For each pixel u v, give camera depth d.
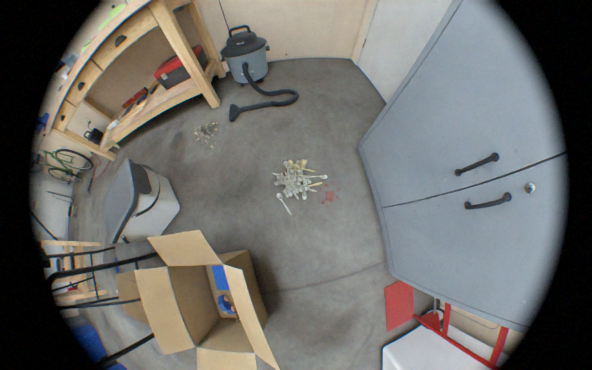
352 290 0.588
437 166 0.292
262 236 0.662
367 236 0.664
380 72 0.822
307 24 0.730
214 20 0.517
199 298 0.453
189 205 0.691
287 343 0.495
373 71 0.892
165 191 0.620
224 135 0.813
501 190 0.111
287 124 0.833
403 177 0.454
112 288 0.432
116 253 0.545
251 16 0.583
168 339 0.217
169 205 0.594
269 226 0.675
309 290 0.592
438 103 0.230
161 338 0.201
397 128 0.425
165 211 0.570
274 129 0.822
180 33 0.313
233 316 0.530
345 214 0.695
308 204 0.706
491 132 0.115
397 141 0.444
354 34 0.823
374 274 0.608
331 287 0.596
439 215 0.301
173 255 0.351
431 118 0.270
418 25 0.320
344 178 0.745
